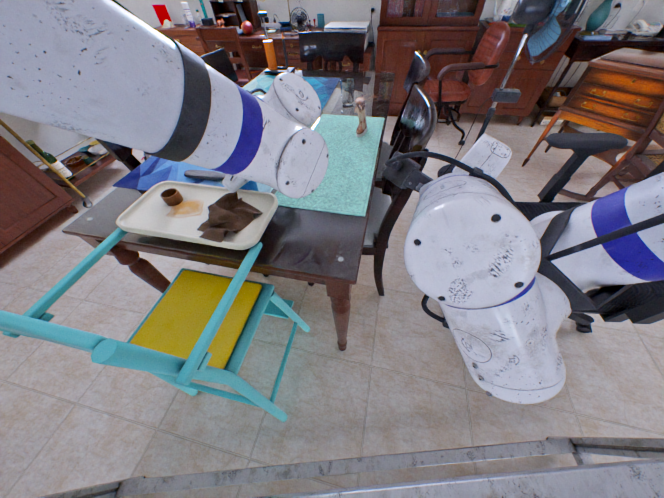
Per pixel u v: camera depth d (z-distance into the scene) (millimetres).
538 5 1170
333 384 1066
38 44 129
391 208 828
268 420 990
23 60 129
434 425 963
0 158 1442
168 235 577
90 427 996
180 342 638
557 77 2489
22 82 134
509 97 1488
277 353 1158
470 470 876
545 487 342
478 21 2089
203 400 1043
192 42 2642
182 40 2648
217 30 2045
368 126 1036
